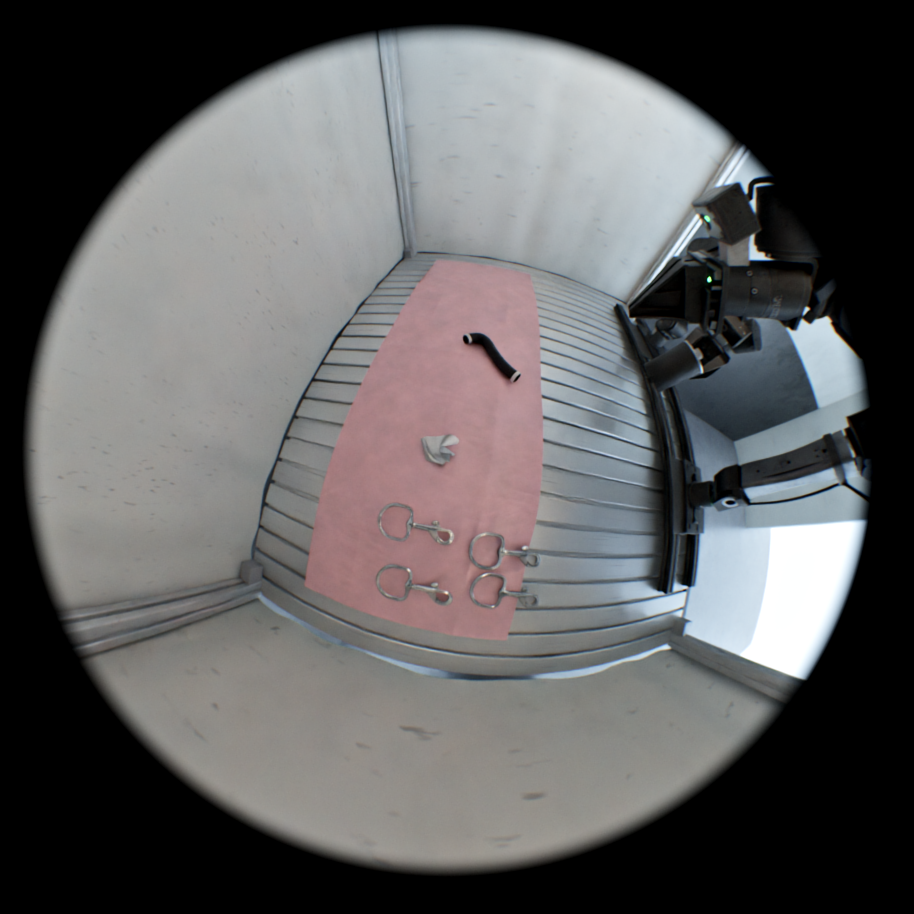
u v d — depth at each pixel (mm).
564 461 337
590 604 252
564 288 542
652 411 378
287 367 319
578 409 372
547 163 199
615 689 137
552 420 373
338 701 116
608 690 141
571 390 387
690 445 319
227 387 200
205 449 178
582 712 113
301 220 177
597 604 251
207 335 138
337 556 285
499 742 89
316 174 127
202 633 94
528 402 374
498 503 315
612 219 282
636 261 375
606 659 204
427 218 473
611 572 268
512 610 258
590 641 225
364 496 317
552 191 282
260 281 181
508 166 241
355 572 277
